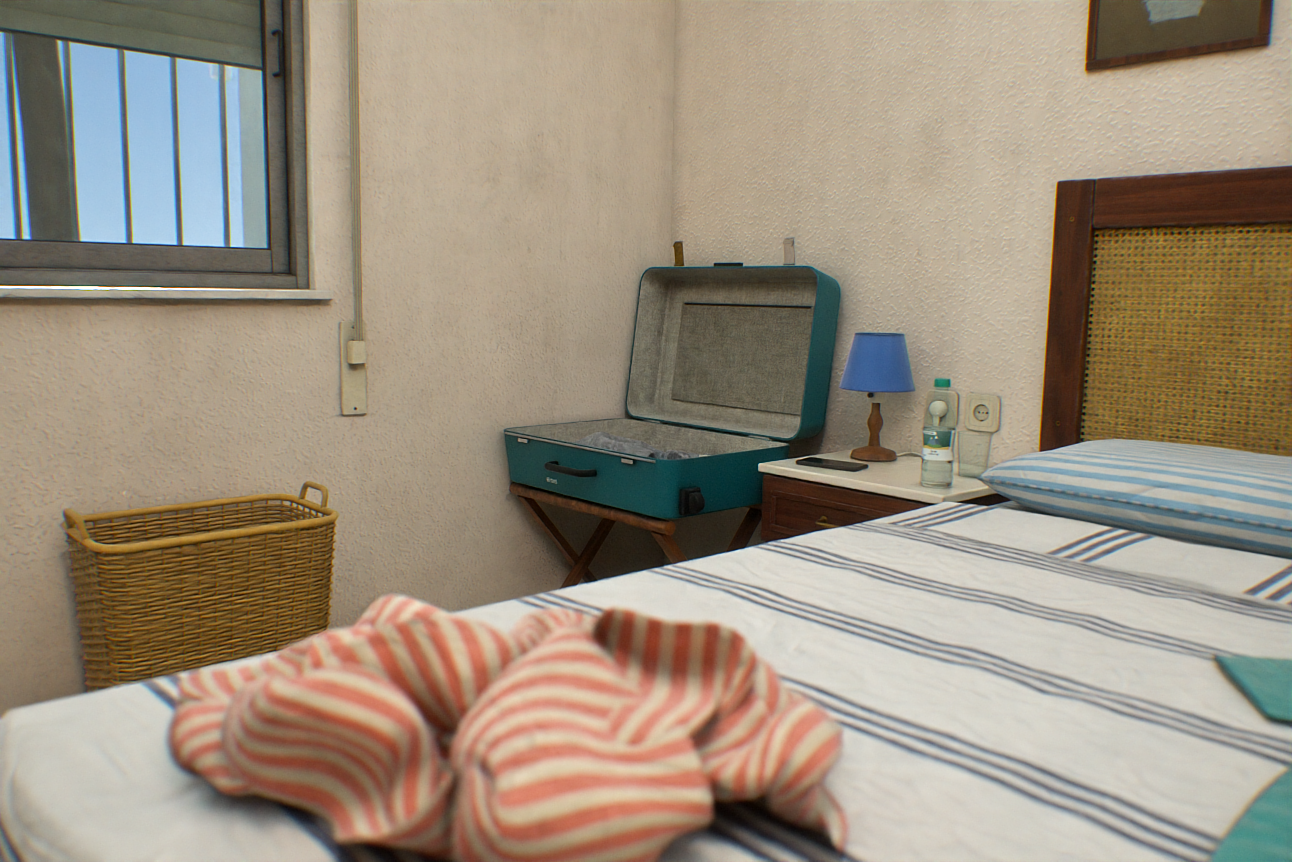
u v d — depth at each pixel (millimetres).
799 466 2312
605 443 2597
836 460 2346
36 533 2033
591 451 2433
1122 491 1675
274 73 2304
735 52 2824
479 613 1185
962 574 1386
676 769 662
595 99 2828
